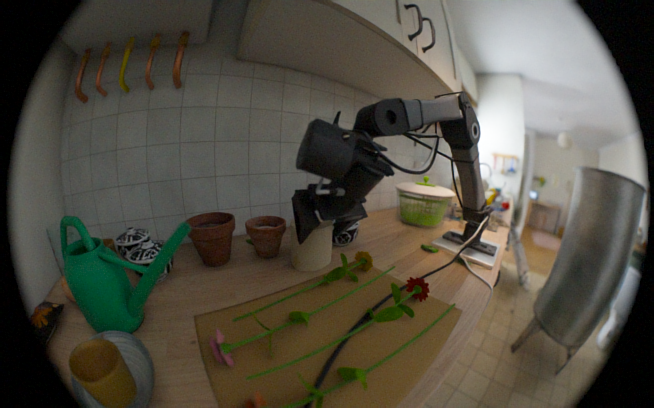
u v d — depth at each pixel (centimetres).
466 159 36.4
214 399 10.4
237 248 46.1
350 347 20.7
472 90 161.0
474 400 42.9
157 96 30.9
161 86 30.7
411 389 13.4
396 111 24.7
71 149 16.2
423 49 37.0
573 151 194.2
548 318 45.0
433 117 27.4
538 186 311.2
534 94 136.4
